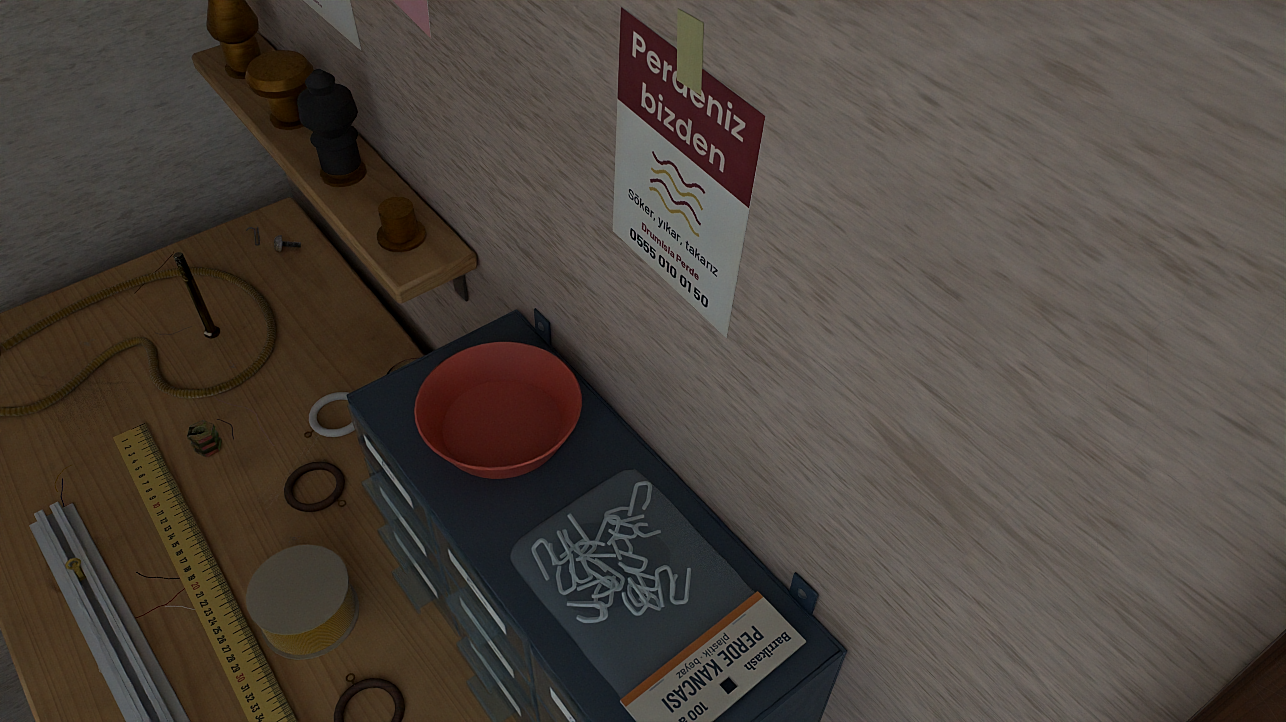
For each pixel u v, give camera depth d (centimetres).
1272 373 29.7
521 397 72.4
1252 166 27.4
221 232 114.5
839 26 37.4
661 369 63.1
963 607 48.2
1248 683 32.9
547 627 60.6
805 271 46.1
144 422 95.8
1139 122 29.5
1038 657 45.3
